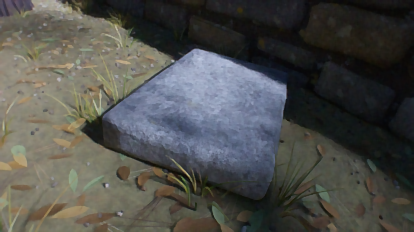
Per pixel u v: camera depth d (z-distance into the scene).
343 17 0.614
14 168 0.360
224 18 0.930
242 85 0.578
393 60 0.573
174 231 0.325
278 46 0.798
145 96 0.472
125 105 0.436
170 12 1.087
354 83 0.670
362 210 0.402
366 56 0.615
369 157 0.537
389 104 0.632
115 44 0.879
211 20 0.976
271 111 0.498
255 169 0.356
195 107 0.466
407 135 0.613
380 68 0.632
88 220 0.317
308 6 0.708
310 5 0.703
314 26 0.679
